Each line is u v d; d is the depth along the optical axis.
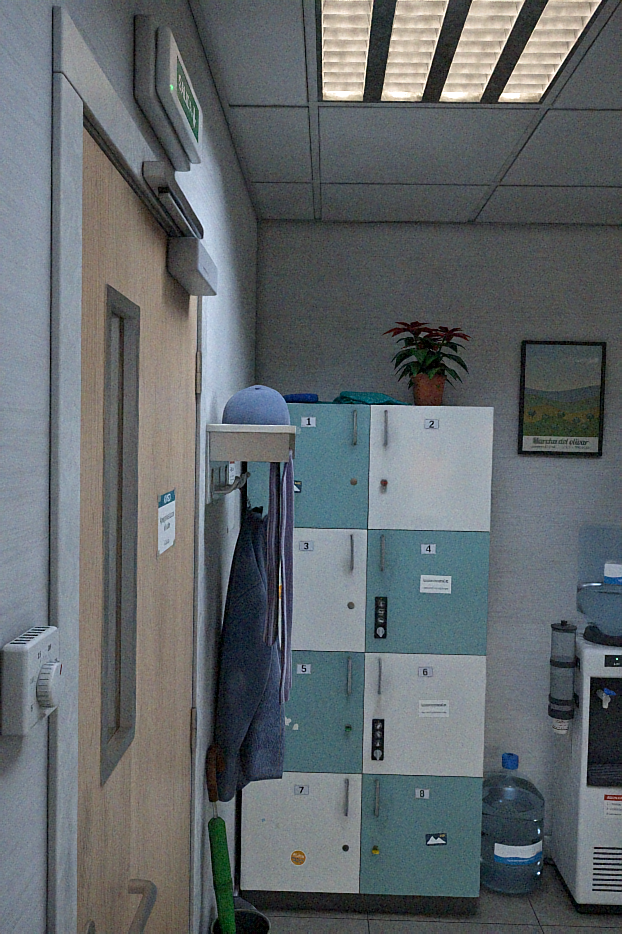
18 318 0.730
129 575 1.180
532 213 2.901
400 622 2.650
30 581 0.773
